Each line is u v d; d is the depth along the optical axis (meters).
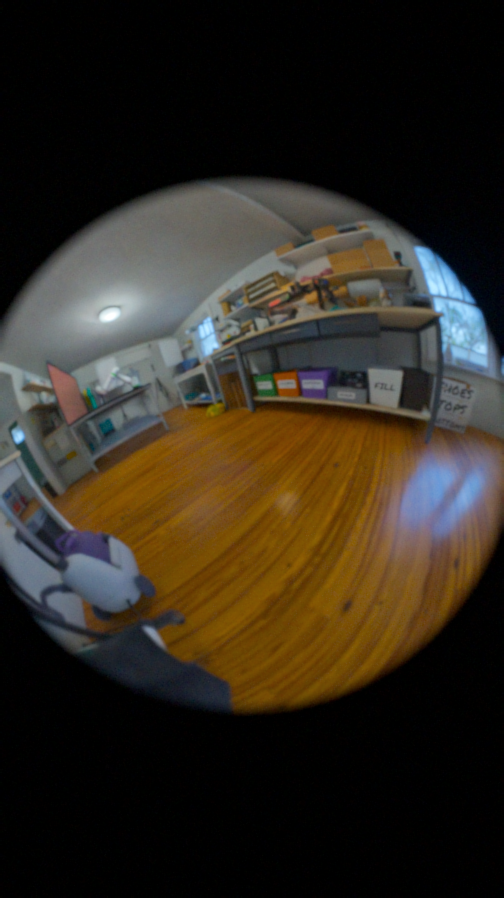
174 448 1.499
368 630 0.120
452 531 0.169
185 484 0.938
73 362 1.739
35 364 0.764
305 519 0.547
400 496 0.442
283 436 1.174
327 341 1.349
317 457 0.856
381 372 0.726
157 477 1.087
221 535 0.575
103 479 1.300
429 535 0.239
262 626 0.241
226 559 0.475
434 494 0.341
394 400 0.749
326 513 0.538
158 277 0.999
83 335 1.244
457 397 0.403
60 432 1.267
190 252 0.741
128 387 3.287
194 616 0.285
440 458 0.449
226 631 0.237
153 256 0.604
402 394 0.717
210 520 0.656
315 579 0.335
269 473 0.850
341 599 0.247
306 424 1.258
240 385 1.857
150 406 3.853
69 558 0.195
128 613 0.253
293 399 1.380
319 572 0.351
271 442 1.140
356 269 0.485
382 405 0.846
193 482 0.938
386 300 0.372
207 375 2.107
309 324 0.846
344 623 0.176
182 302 1.923
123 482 1.140
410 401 0.660
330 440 0.967
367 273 0.464
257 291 1.206
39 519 0.323
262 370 2.265
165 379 3.938
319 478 0.714
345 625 0.169
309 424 1.245
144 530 0.648
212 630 0.241
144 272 0.794
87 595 0.169
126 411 3.415
